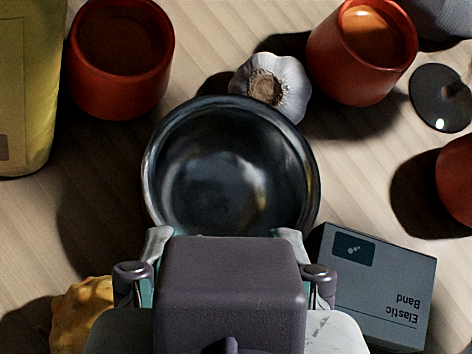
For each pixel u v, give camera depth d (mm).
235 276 137
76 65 345
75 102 373
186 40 429
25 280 354
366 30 415
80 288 310
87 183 381
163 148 365
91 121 393
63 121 388
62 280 360
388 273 386
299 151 366
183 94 417
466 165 403
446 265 435
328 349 148
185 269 139
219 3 446
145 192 330
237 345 129
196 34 433
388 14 419
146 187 331
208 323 129
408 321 380
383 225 430
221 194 397
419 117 466
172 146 378
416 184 447
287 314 129
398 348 386
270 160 392
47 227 366
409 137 457
